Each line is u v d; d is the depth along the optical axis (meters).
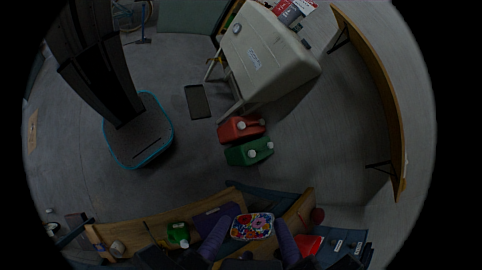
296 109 0.770
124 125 0.589
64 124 0.359
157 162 0.858
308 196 0.356
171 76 1.098
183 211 0.679
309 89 0.640
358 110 0.383
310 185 0.745
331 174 0.585
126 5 0.550
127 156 0.559
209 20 1.225
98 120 0.638
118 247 0.276
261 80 0.565
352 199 0.414
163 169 0.867
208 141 1.121
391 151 0.186
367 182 0.332
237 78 0.726
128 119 0.597
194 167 0.996
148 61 0.999
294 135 0.831
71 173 0.343
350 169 0.457
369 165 0.332
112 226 0.365
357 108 0.386
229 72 1.256
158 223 0.565
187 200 0.882
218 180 1.062
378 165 0.273
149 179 0.786
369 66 0.222
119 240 0.343
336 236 0.208
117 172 0.655
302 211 0.323
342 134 0.501
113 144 0.523
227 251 0.241
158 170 0.844
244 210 0.887
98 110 0.316
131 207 0.627
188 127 1.064
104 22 0.087
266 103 0.965
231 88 1.413
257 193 0.656
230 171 1.142
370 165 0.325
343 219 0.366
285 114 0.865
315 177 0.704
